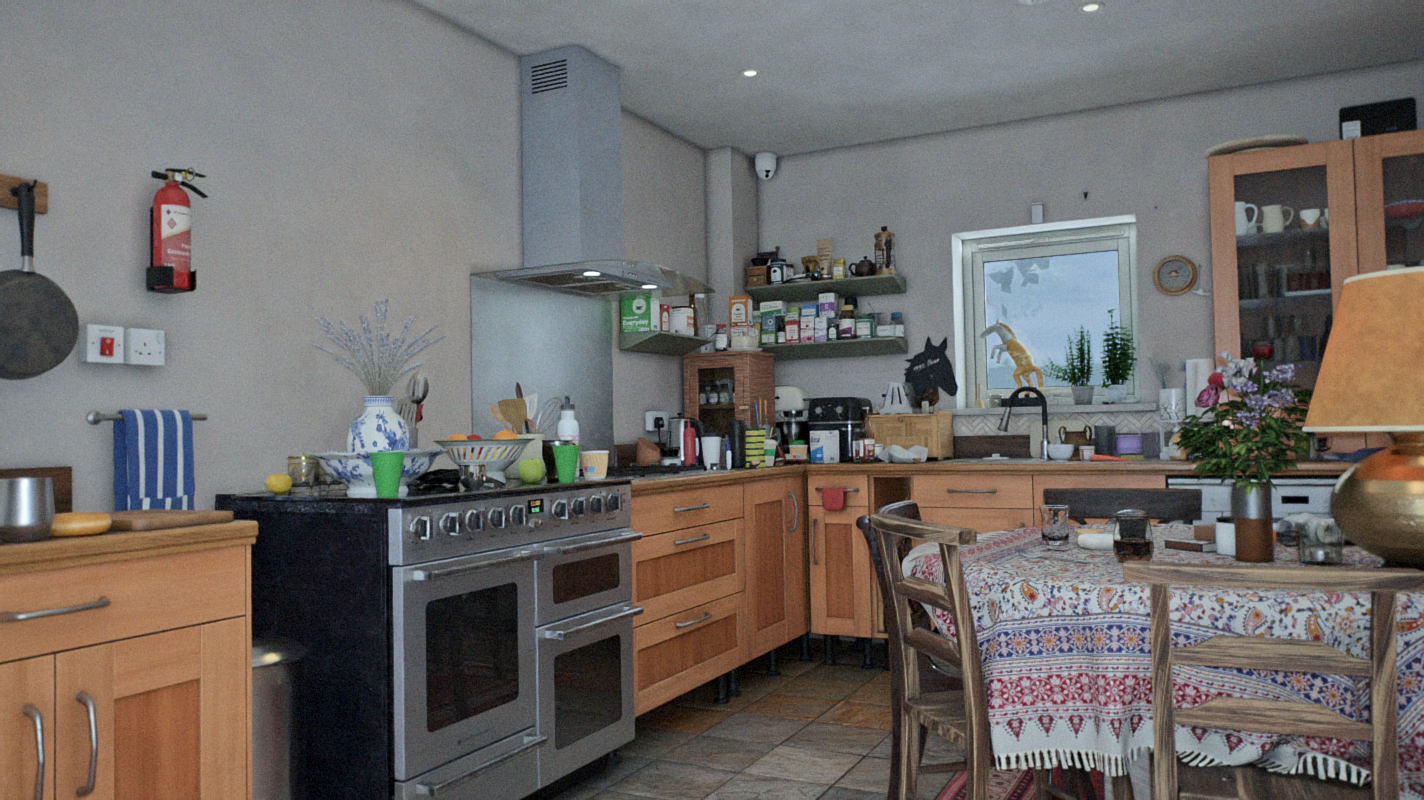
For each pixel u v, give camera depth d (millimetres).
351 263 3093
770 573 4293
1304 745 1790
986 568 2166
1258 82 4340
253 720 2191
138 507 2373
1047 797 2383
